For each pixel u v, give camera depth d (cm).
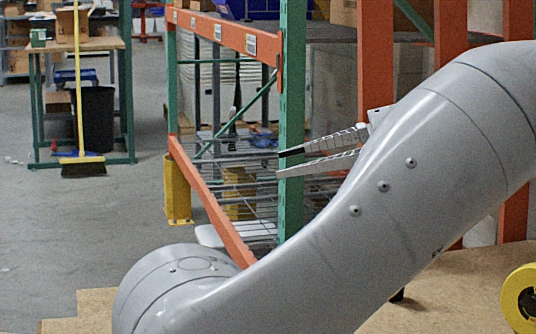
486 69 40.5
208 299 35.3
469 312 112.5
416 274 39.9
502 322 108.4
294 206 147.9
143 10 1278.8
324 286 36.4
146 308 37.0
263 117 425.4
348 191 38.0
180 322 34.8
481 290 120.7
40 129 477.6
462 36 134.2
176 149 306.2
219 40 200.4
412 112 40.3
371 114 83.1
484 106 39.2
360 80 130.9
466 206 38.9
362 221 37.2
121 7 472.1
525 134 39.3
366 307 38.2
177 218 335.9
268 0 205.9
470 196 38.8
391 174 38.0
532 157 40.0
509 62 40.5
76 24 410.3
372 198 37.6
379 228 37.3
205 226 290.6
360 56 130.0
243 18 205.3
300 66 140.9
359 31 129.6
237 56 506.4
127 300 39.3
